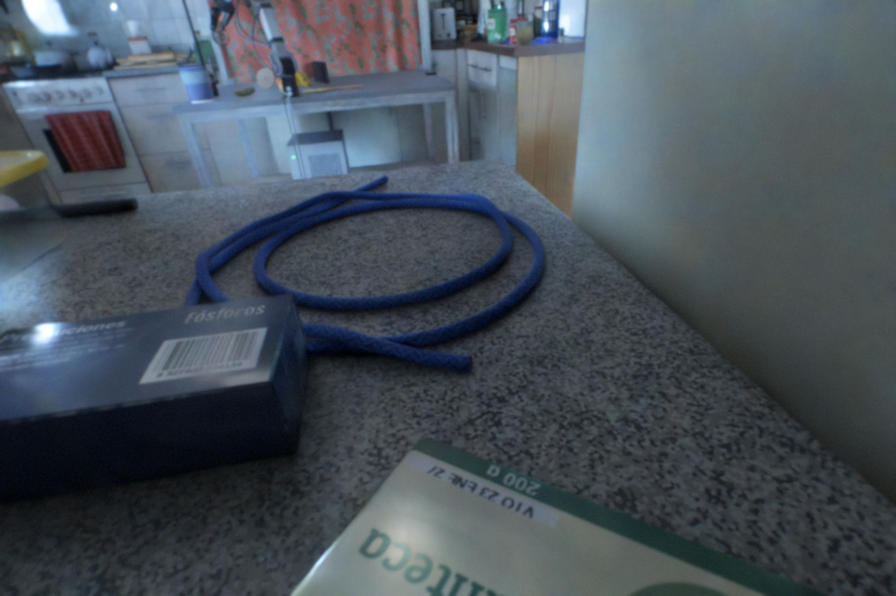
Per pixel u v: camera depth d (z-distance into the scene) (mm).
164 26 3230
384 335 238
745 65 204
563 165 2455
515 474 117
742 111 210
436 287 263
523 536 103
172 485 165
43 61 2984
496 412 187
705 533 139
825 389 189
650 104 276
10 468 153
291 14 2790
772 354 213
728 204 226
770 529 139
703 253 249
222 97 2296
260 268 298
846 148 166
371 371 214
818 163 177
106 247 363
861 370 173
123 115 2957
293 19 2802
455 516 108
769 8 188
